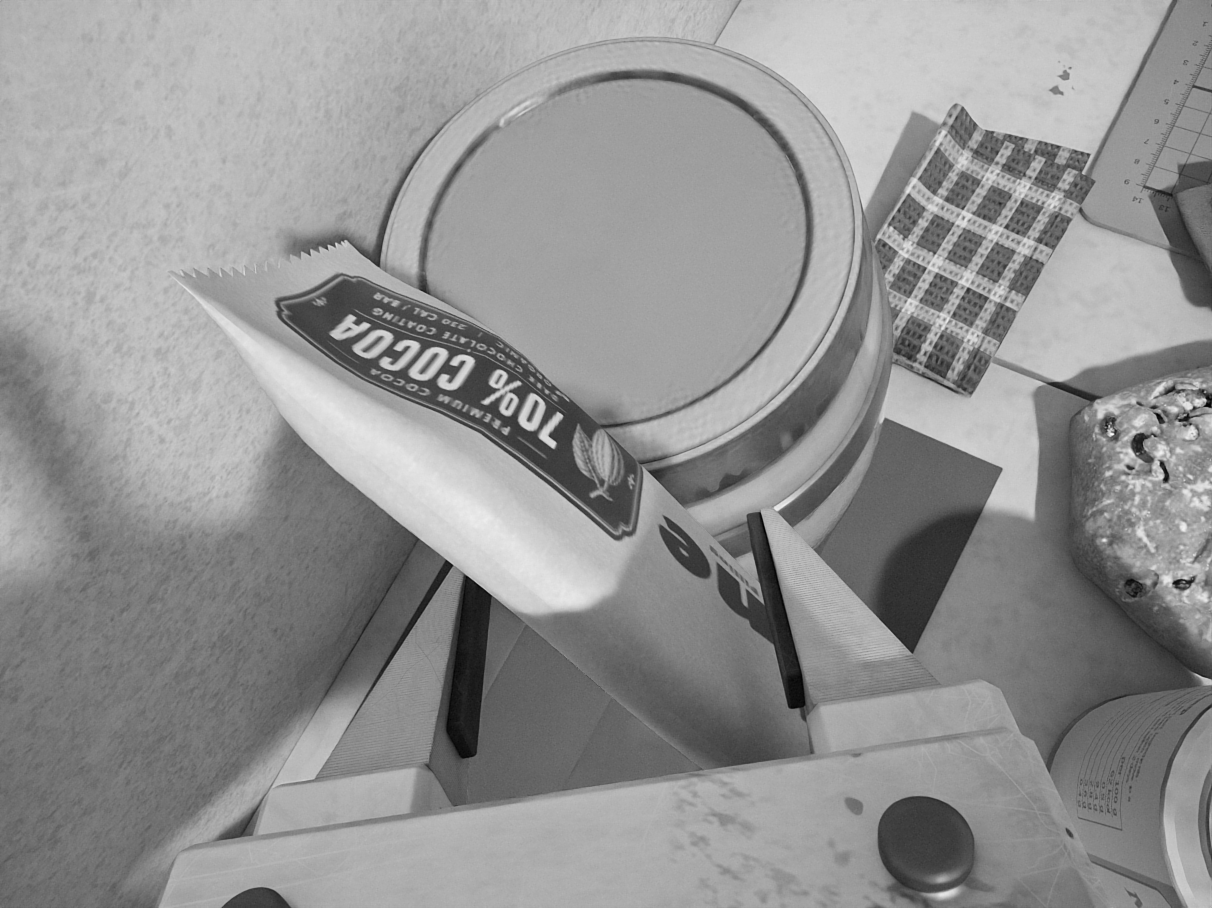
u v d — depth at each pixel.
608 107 0.223
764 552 0.116
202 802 0.325
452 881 0.065
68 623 0.233
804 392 0.195
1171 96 0.363
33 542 0.213
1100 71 0.375
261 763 0.349
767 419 0.192
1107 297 0.348
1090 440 0.311
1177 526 0.285
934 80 0.390
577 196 0.217
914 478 0.343
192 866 0.070
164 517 0.247
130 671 0.262
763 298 0.199
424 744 0.099
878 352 0.232
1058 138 0.371
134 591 0.249
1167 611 0.289
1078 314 0.348
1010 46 0.387
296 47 0.217
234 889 0.068
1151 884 0.216
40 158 0.175
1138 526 0.291
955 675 0.320
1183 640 0.290
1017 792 0.061
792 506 0.230
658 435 0.193
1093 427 0.310
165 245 0.209
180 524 0.253
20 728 0.235
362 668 0.368
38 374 0.195
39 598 0.222
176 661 0.278
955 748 0.065
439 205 0.224
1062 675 0.313
